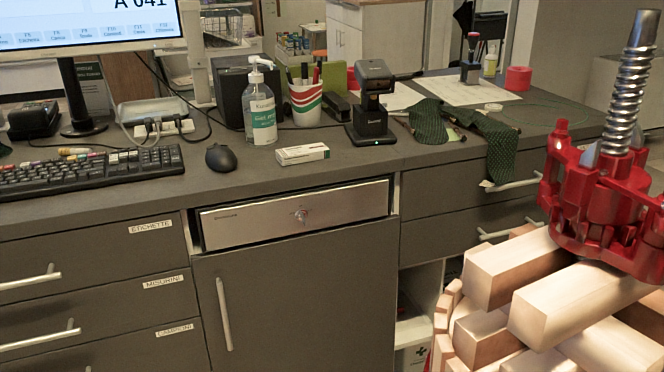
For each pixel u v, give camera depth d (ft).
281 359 3.819
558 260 2.183
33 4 3.094
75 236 2.852
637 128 1.982
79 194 2.989
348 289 3.733
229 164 3.196
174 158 3.232
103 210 2.833
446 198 3.662
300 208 3.269
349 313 3.846
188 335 3.426
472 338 2.222
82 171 3.082
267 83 3.855
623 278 1.959
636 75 1.758
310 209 3.299
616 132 1.867
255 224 3.208
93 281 3.012
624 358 1.862
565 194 1.926
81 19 3.215
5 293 2.861
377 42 12.776
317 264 3.530
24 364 3.102
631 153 1.914
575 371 2.078
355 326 3.930
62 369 3.209
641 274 1.838
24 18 3.110
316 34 18.870
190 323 3.387
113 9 3.250
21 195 2.911
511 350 2.363
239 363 3.694
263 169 3.250
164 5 3.340
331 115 4.137
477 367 2.287
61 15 3.169
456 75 5.241
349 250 3.571
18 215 2.775
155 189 3.025
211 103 4.537
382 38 12.774
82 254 2.913
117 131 3.964
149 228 2.981
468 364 2.300
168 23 3.396
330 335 3.882
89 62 4.204
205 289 3.307
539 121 3.947
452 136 3.683
